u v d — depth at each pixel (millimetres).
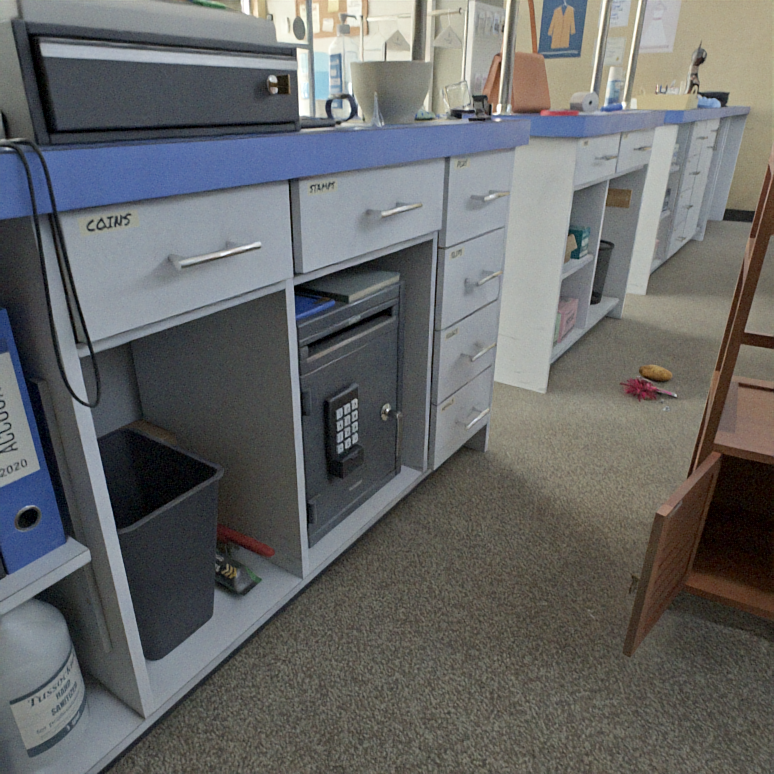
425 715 1074
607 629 1248
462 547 1478
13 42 584
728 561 1317
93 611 888
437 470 1787
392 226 1155
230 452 1227
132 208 702
